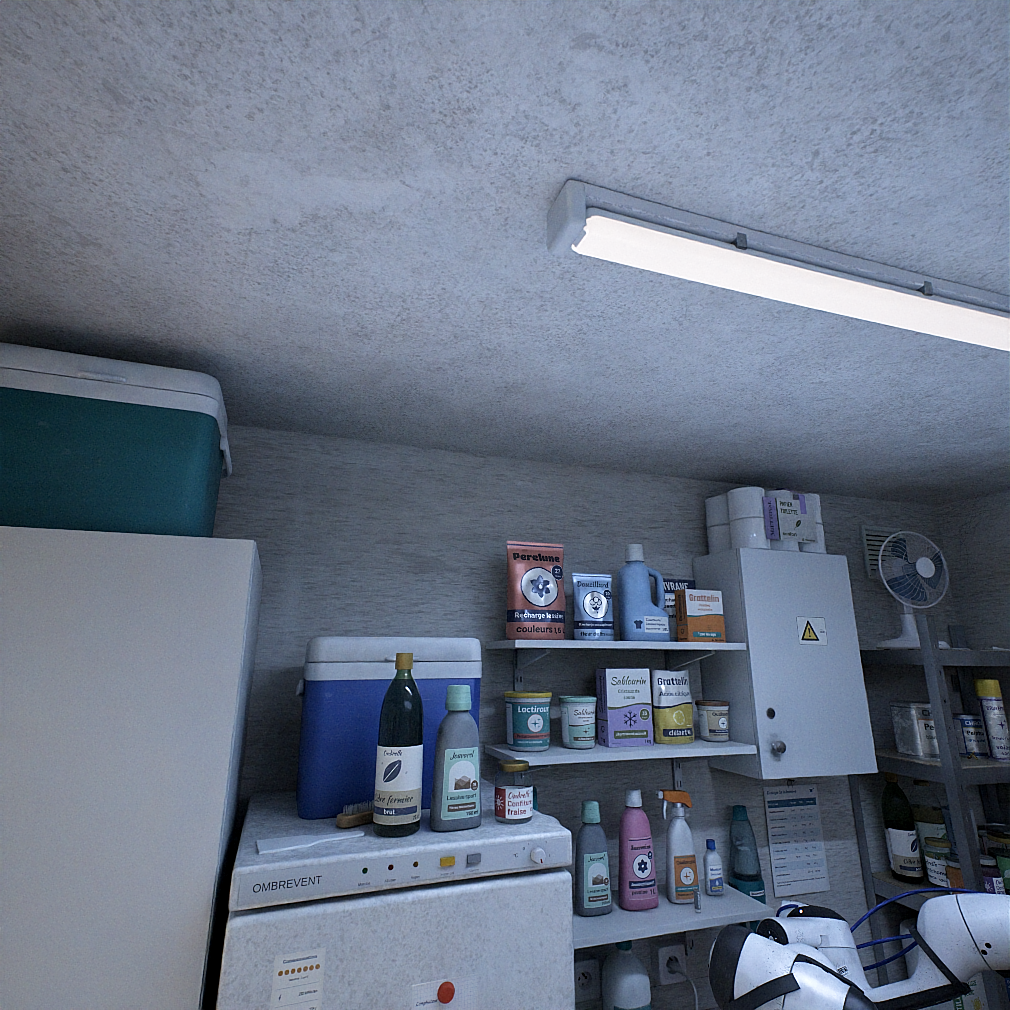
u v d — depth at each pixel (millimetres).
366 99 691
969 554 2363
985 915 1133
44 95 697
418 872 993
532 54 641
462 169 784
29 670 932
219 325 1149
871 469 2015
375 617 1645
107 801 929
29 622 944
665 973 1660
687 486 2099
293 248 934
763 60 650
